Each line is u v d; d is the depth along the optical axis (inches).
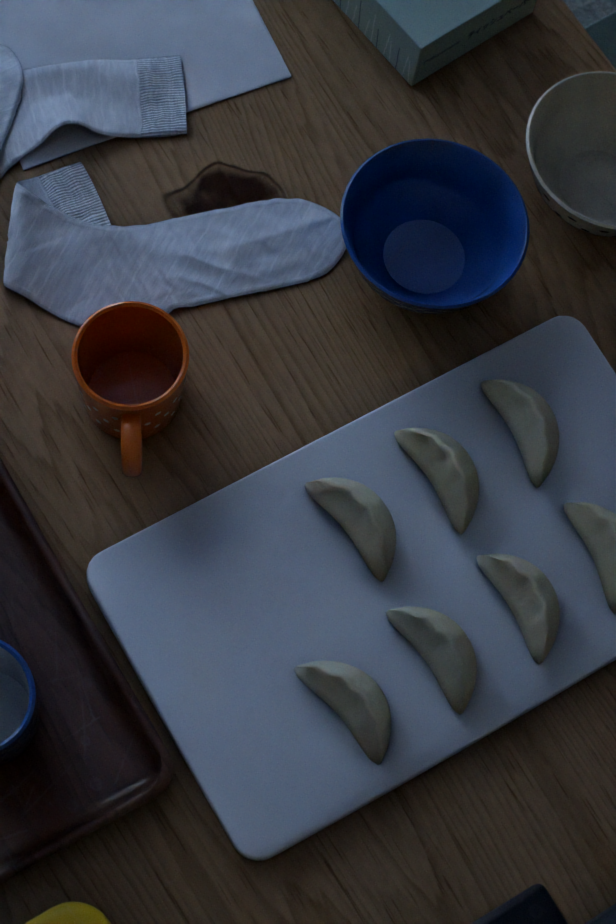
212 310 42.38
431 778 38.92
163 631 38.98
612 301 43.46
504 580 39.51
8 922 36.91
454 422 41.35
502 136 44.83
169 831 37.97
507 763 39.19
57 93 43.92
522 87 45.42
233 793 37.86
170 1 45.32
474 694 39.12
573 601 40.09
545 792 39.03
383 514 39.67
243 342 42.16
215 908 37.46
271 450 41.28
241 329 42.28
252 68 44.80
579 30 46.26
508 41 45.90
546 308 43.22
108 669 38.31
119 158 43.60
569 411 41.72
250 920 37.44
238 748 38.22
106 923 34.87
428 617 38.68
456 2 43.86
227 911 37.47
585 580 40.29
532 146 42.44
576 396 41.87
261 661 38.95
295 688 38.81
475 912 37.93
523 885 38.23
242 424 41.44
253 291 42.55
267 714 38.55
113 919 37.17
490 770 39.10
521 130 44.95
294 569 39.76
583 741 39.52
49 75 44.02
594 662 39.62
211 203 43.39
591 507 40.07
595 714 39.76
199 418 41.39
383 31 44.42
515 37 45.97
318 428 41.58
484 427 41.38
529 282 43.43
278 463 40.60
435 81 45.23
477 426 41.37
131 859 37.67
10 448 40.71
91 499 40.46
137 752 38.23
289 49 45.17
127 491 40.61
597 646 39.76
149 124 43.85
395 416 41.27
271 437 41.39
